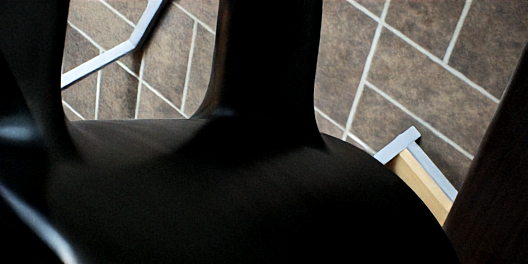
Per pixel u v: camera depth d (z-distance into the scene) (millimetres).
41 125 116
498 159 524
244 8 172
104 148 126
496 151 523
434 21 1673
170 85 2265
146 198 117
